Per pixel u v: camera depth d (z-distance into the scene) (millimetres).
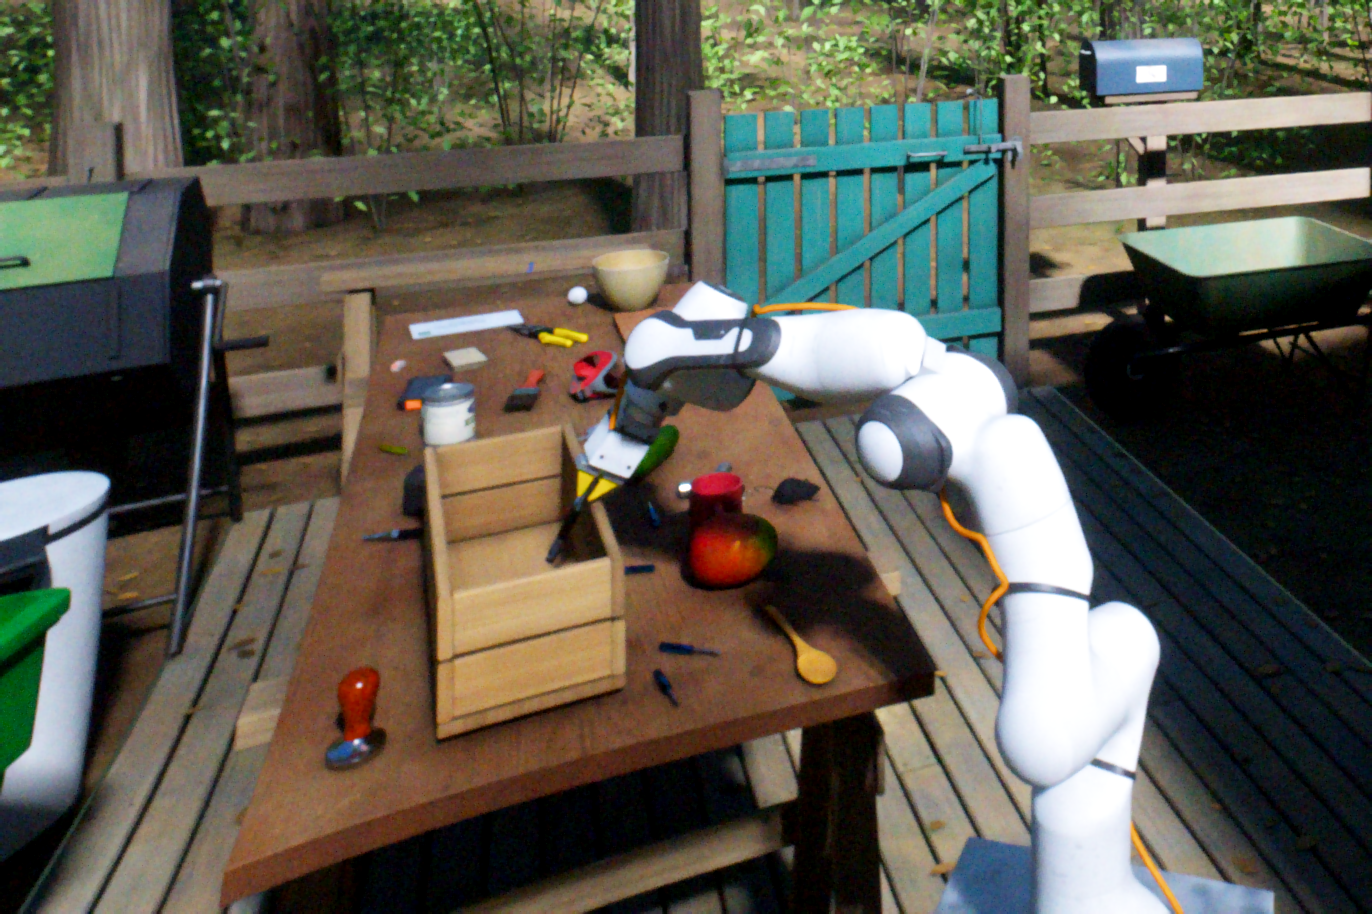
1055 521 1486
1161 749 2891
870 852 2041
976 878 1692
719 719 1691
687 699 1733
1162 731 2967
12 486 2844
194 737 3015
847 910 2015
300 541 3844
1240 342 4717
